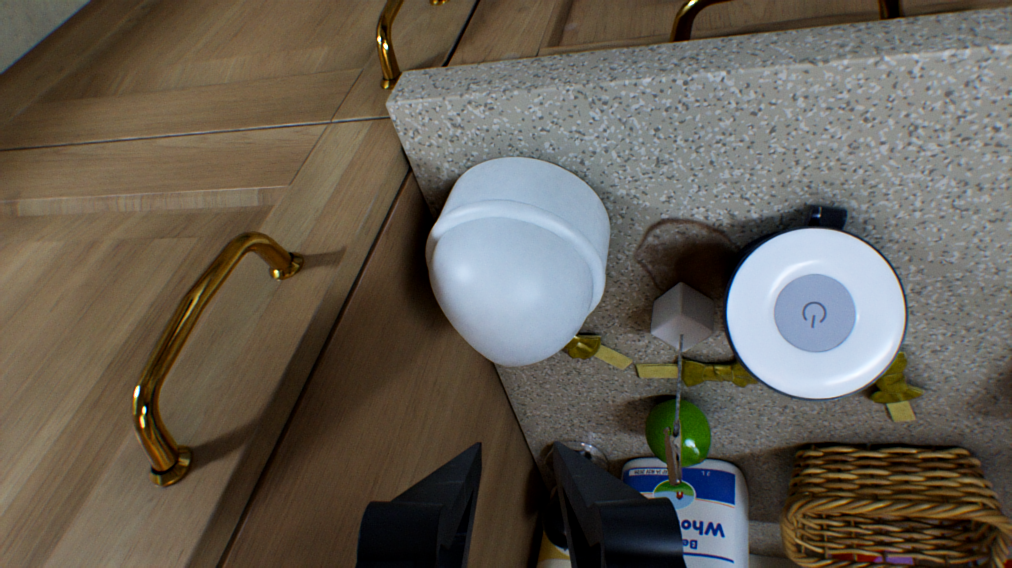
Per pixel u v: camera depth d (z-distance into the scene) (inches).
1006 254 16.77
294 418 14.12
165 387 14.43
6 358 16.42
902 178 15.85
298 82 22.51
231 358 14.55
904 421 22.28
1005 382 20.00
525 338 16.30
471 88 16.91
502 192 16.75
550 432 27.52
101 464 13.83
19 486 13.59
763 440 24.77
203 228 18.37
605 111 16.22
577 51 19.69
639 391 24.18
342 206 17.29
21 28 31.01
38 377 15.68
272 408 13.54
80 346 16.07
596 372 23.89
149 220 19.46
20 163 23.30
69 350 16.07
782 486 26.79
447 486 8.19
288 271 15.85
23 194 21.75
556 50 20.00
